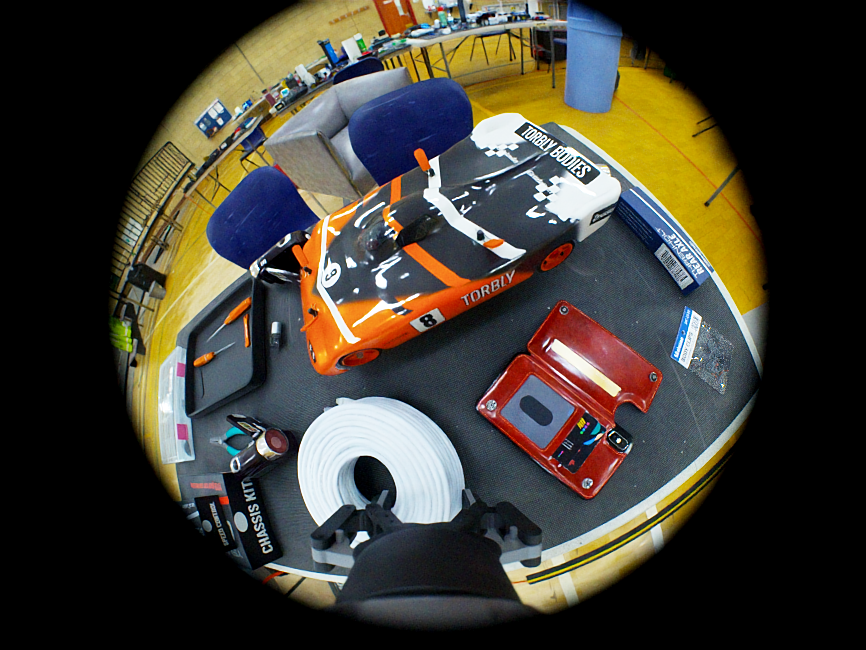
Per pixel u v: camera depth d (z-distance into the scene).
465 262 0.175
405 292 0.181
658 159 1.108
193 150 4.369
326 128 1.145
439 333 0.266
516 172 0.195
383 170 0.719
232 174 3.484
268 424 0.275
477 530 0.116
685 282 0.192
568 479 0.165
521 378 0.214
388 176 0.743
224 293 0.433
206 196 3.749
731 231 0.780
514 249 0.167
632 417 0.177
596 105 1.370
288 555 0.185
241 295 0.388
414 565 0.050
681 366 0.176
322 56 4.150
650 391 0.176
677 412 0.161
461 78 2.253
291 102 1.269
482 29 1.129
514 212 0.181
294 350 0.311
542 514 0.165
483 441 0.210
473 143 0.224
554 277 0.256
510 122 0.218
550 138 0.188
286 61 3.821
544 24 1.088
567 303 0.238
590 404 0.187
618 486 0.154
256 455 0.198
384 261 0.197
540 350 0.222
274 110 1.630
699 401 0.154
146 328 2.495
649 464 0.151
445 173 0.222
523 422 0.197
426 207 0.183
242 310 0.361
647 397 0.174
